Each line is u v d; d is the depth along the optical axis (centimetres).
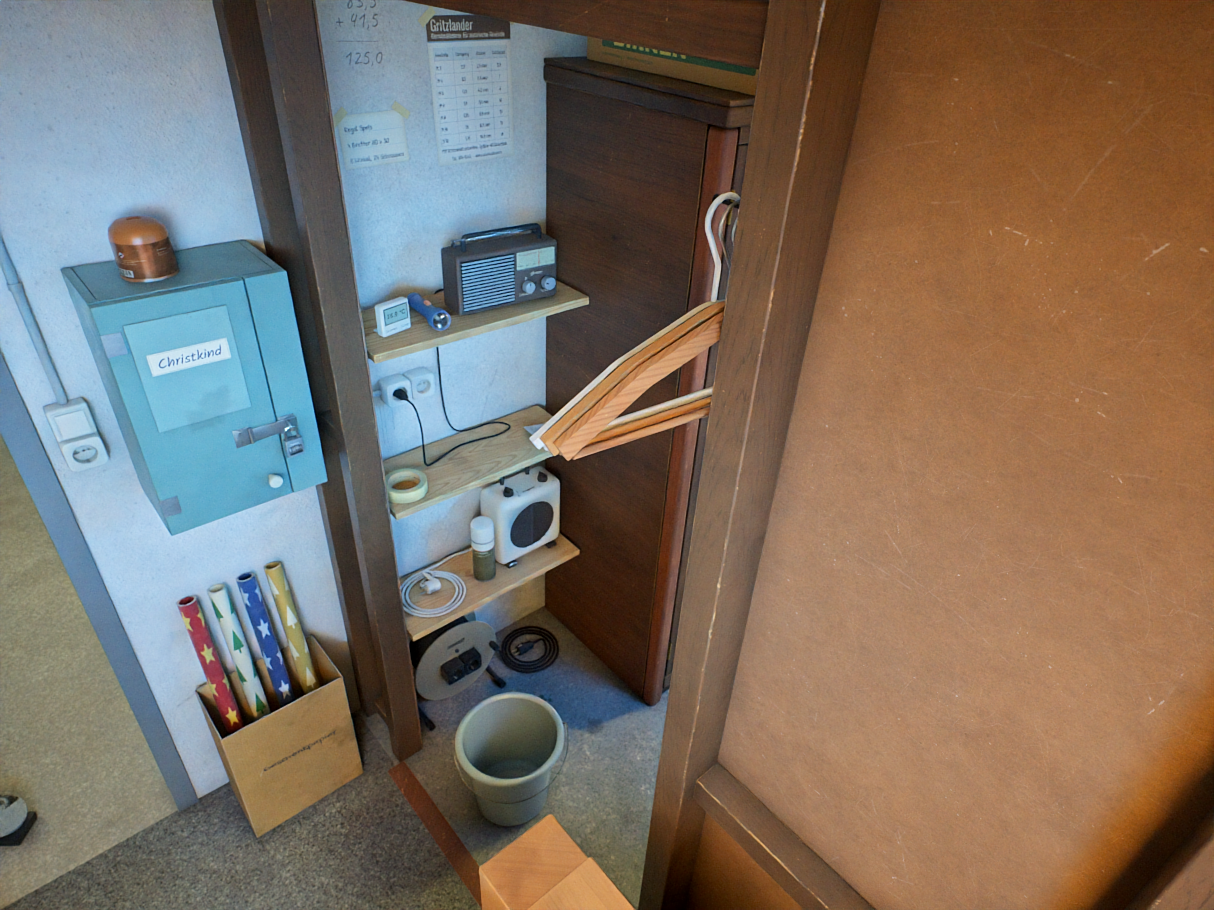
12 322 133.8
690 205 160.3
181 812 207.9
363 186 164.1
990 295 56.7
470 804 214.6
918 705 75.6
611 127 169.9
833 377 69.8
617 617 242.0
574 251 194.9
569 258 197.4
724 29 60.4
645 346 71.0
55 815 205.4
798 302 66.1
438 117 168.2
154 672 184.1
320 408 175.8
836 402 70.5
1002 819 72.6
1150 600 55.6
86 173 131.1
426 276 184.4
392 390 187.3
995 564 63.9
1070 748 64.6
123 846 199.6
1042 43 48.9
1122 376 51.9
